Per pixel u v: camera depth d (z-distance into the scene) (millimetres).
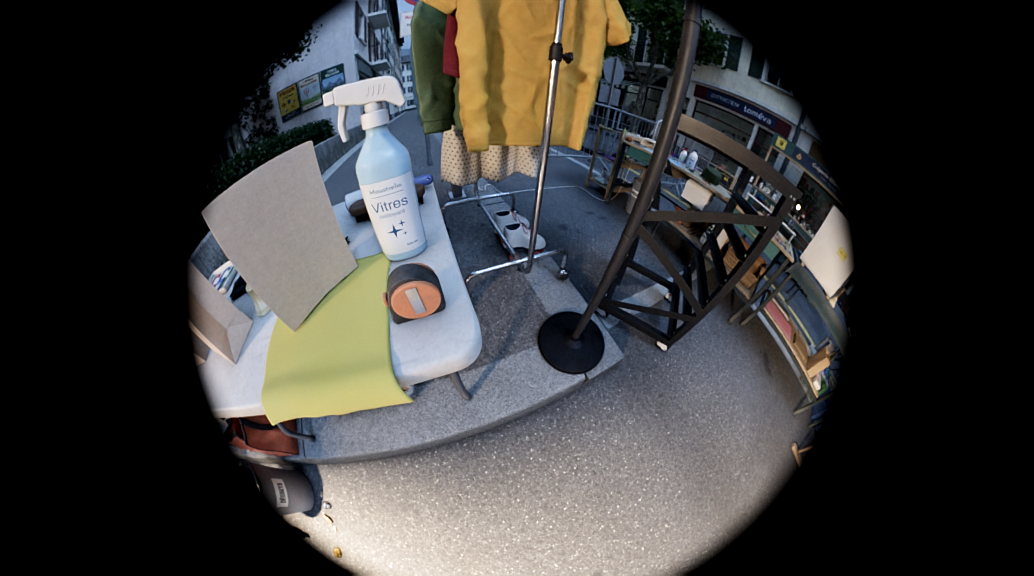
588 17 262
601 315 1152
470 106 389
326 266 223
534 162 941
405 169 212
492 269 871
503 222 1179
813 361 481
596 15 250
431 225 363
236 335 134
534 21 262
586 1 217
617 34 304
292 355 168
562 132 578
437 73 422
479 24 228
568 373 798
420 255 308
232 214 69
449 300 257
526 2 210
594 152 2063
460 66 311
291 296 174
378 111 149
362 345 201
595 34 306
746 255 476
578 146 593
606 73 2563
